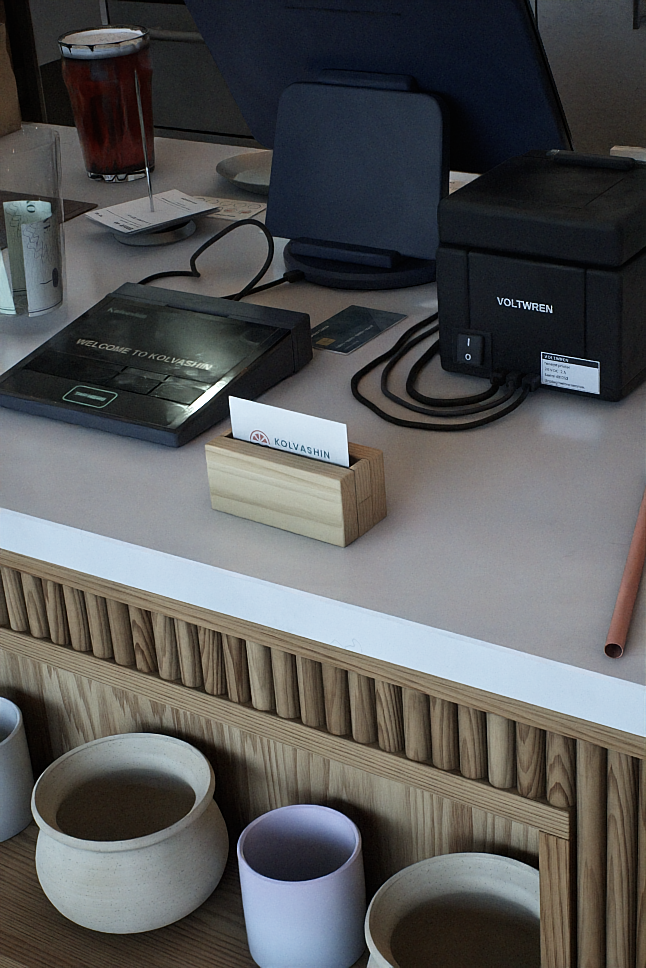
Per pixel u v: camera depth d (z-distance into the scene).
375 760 1.038
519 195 1.165
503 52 1.293
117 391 1.195
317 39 1.381
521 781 0.981
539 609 0.937
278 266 1.462
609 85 3.178
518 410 1.169
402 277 1.384
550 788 0.971
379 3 1.310
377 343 1.293
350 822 1.346
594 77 3.188
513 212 1.142
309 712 1.056
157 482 1.110
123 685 1.144
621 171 1.196
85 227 1.596
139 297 1.313
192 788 1.455
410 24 1.314
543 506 1.043
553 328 1.160
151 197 1.547
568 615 0.930
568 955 1.017
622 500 1.043
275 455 1.028
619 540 0.999
